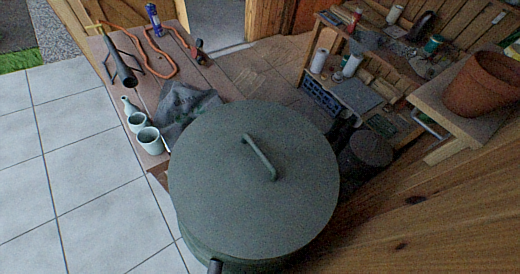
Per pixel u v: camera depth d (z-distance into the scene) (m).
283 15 2.892
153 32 1.214
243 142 0.509
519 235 0.162
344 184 1.841
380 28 1.744
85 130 1.840
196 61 1.115
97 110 1.971
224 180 0.458
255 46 2.849
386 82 2.091
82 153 1.719
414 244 0.264
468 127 0.436
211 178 0.459
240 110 0.585
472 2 1.425
